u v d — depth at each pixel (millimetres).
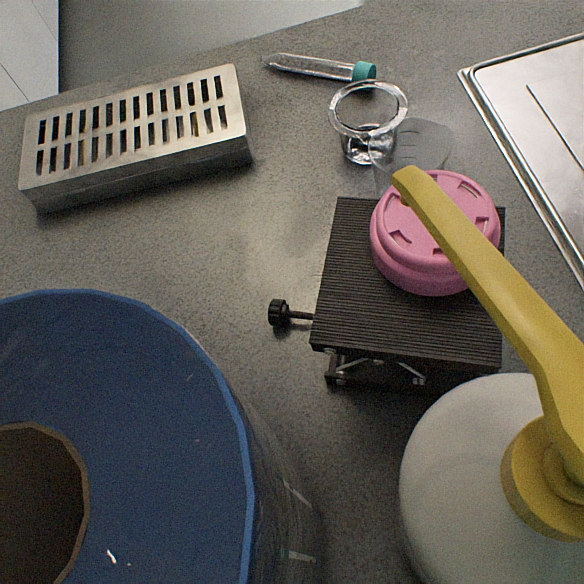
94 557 158
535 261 389
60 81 2074
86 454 173
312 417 360
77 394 184
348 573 313
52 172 511
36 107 564
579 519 134
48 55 1880
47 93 1774
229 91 479
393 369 363
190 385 179
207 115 515
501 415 176
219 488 162
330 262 313
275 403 369
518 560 155
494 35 508
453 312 287
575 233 388
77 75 2075
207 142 452
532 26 505
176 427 173
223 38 2043
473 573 163
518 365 355
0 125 559
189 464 166
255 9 2098
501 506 158
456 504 168
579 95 446
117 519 162
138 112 525
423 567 178
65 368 190
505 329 125
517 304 125
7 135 550
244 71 539
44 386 188
